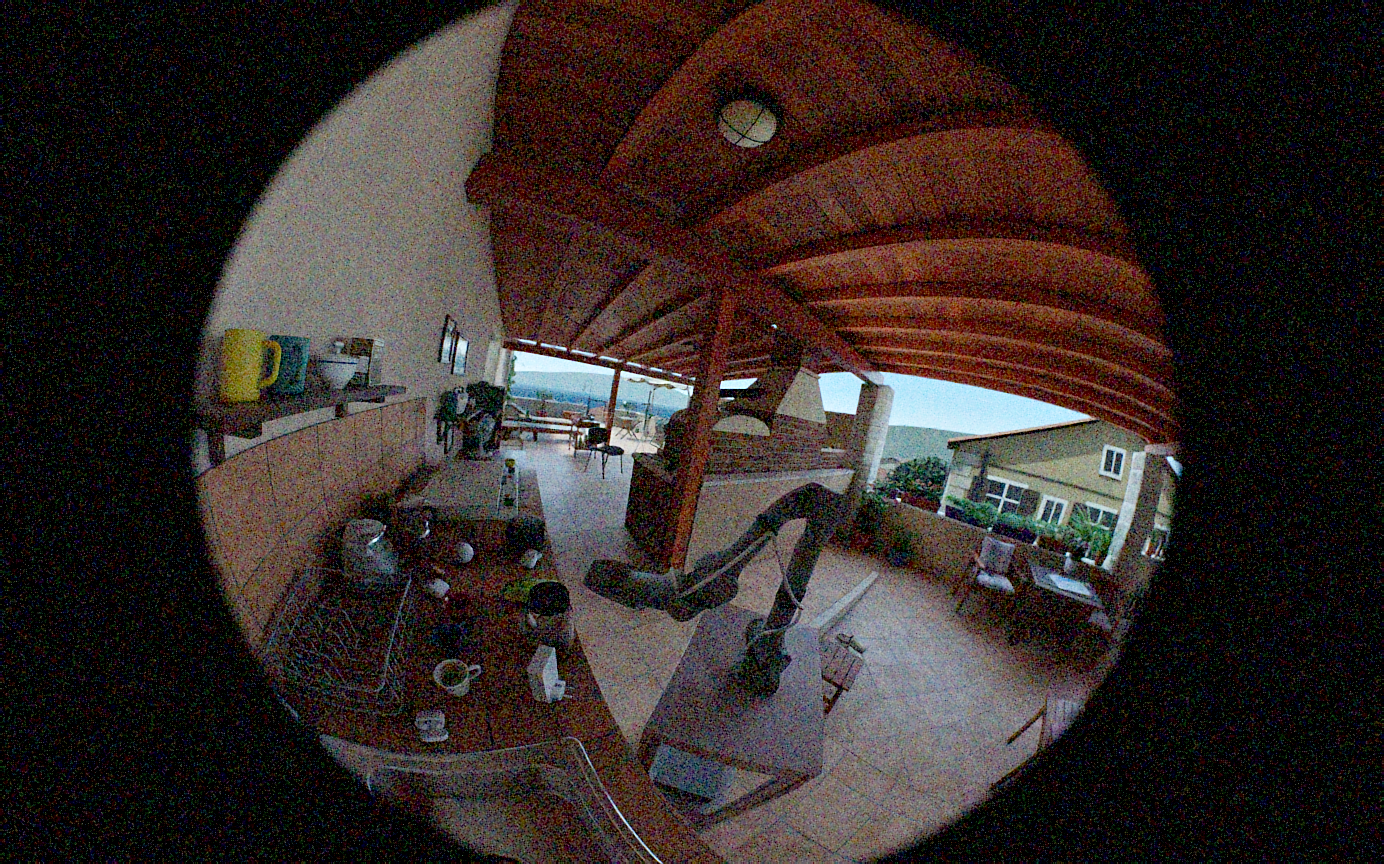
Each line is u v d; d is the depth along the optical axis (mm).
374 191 245
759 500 2350
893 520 3233
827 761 556
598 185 1037
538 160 906
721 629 579
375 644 234
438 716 172
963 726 563
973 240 664
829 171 691
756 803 241
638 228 1231
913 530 2979
